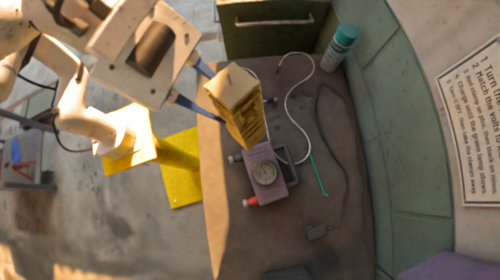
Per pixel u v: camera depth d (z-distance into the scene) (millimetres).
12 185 808
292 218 569
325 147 610
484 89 173
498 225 152
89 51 106
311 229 527
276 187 535
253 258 545
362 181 591
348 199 580
